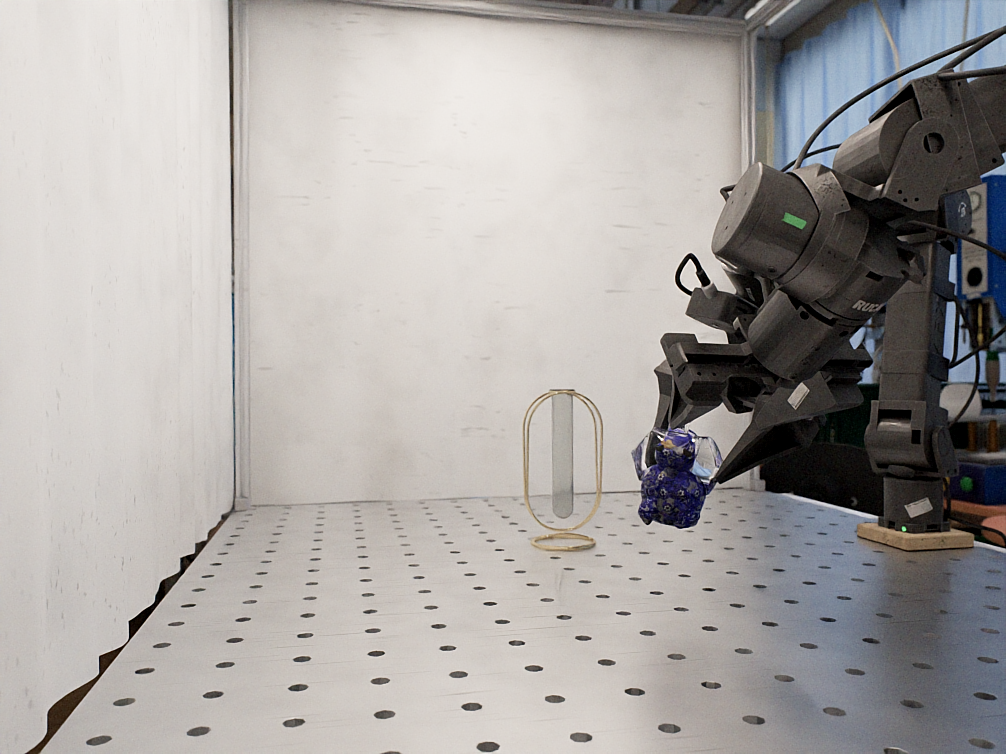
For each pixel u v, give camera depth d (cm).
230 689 48.9
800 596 68.9
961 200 89.8
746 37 134.8
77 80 49.3
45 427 46.0
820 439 305.2
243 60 118.2
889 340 91.0
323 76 123.7
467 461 128.4
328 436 123.4
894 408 88.6
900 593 69.7
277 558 84.9
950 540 87.2
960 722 43.6
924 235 89.8
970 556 83.8
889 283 47.6
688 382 54.0
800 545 89.9
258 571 79.2
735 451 66.9
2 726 39.0
